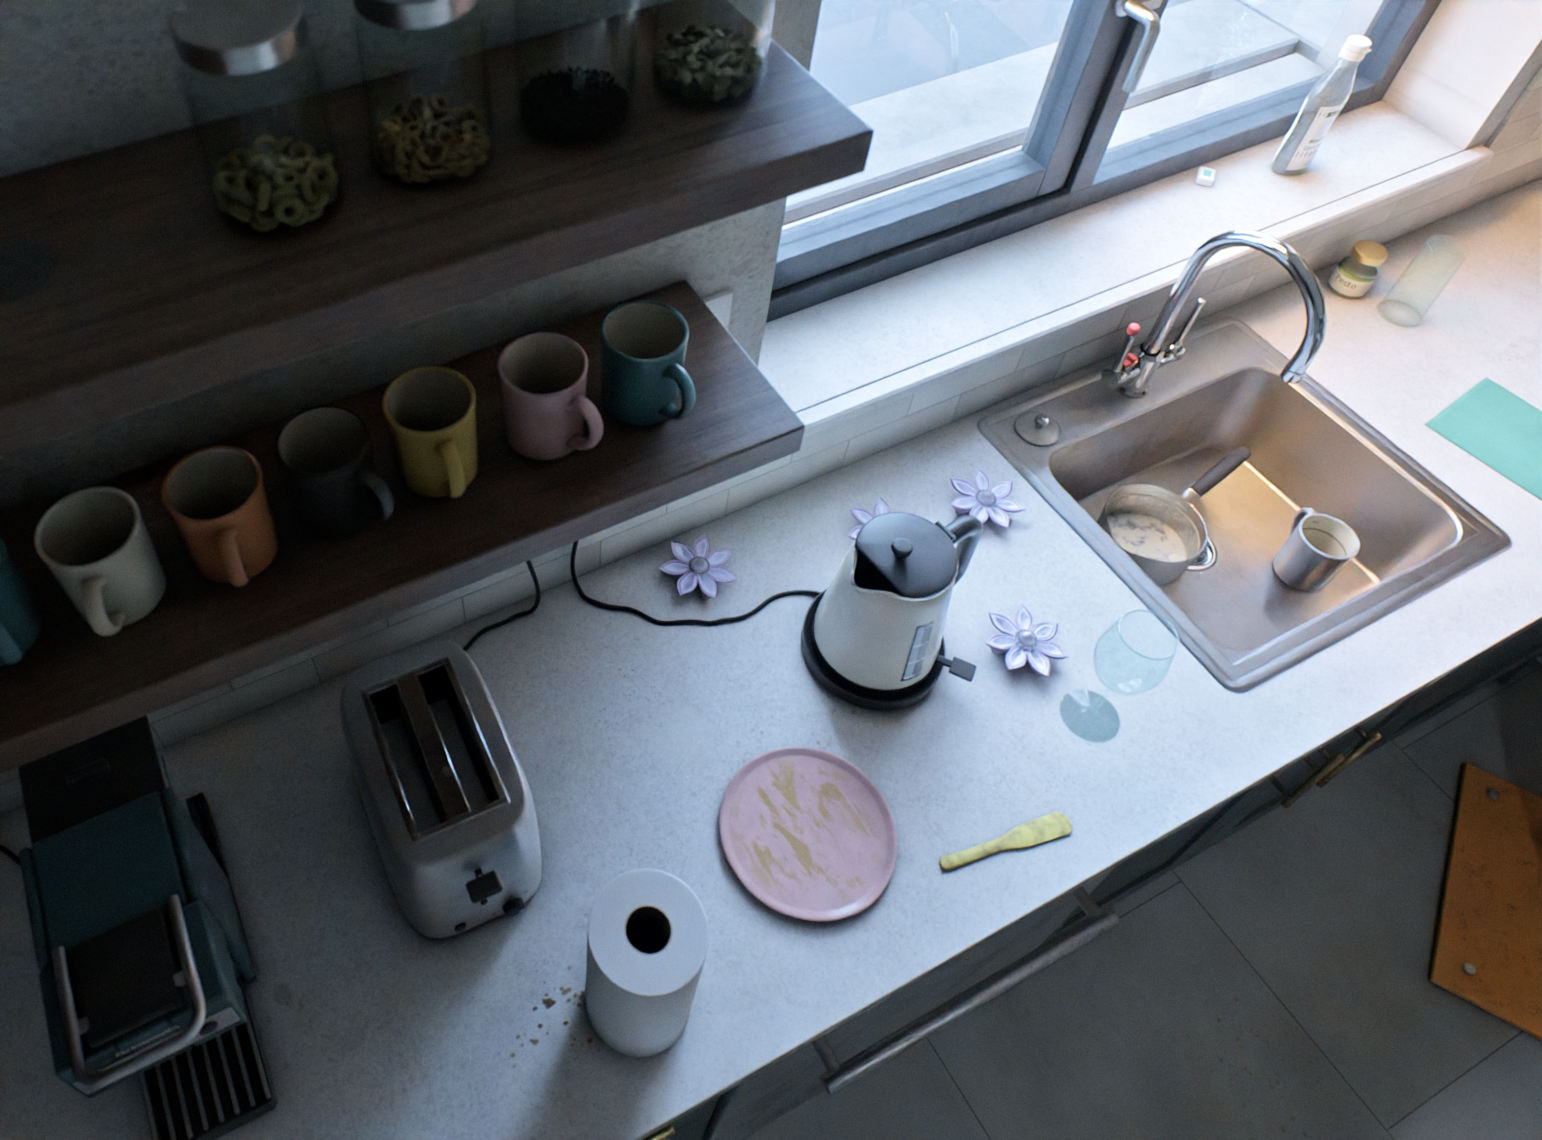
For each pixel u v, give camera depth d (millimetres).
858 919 1281
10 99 802
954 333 1650
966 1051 2004
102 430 1042
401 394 1044
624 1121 1155
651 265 1220
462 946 1266
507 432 1086
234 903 1269
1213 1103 1949
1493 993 2046
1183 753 1407
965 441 1737
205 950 1012
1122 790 1377
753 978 1242
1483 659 2029
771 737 1425
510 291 1152
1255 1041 2011
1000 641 1489
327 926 1281
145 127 860
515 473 1081
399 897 1232
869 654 1391
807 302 1674
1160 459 1912
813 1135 1923
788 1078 1561
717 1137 1664
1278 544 1813
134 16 800
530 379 1107
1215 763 1398
